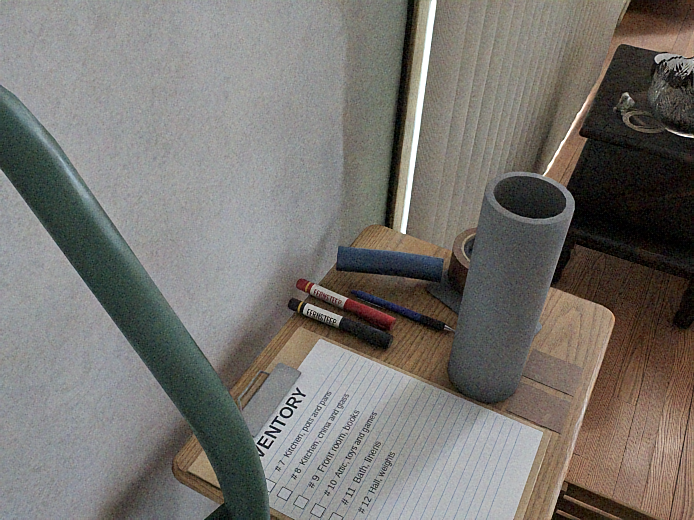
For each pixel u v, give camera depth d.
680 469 1.496
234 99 0.675
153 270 0.652
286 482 0.695
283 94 0.758
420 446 0.734
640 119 1.630
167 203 0.635
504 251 0.644
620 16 3.274
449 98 0.960
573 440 0.757
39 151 0.287
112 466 0.708
